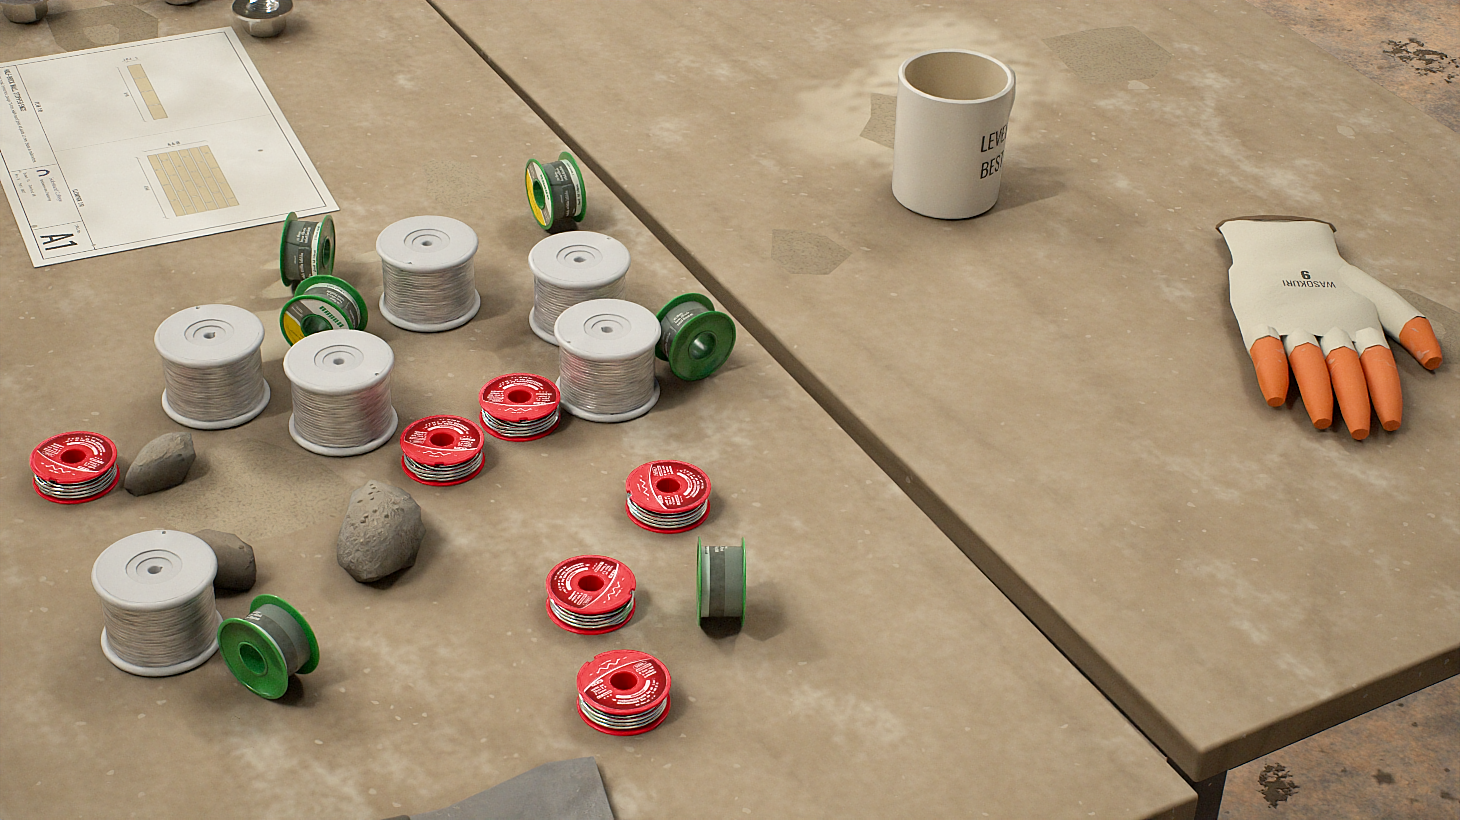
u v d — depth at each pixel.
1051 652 1.359
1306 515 1.467
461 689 1.319
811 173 1.777
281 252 1.600
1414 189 1.786
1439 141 1.846
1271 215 1.711
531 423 1.498
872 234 1.711
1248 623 1.384
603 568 1.379
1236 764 1.323
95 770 1.260
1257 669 1.353
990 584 1.405
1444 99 3.493
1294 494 1.483
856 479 1.482
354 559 1.373
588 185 1.753
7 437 1.489
